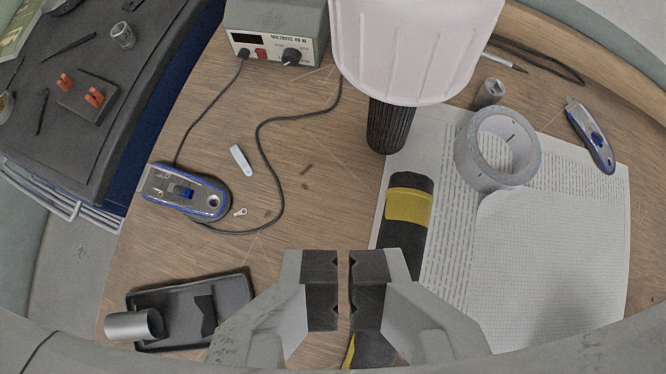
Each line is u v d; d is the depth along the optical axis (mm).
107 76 375
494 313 342
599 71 410
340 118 407
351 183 385
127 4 411
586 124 397
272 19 356
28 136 354
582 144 402
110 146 350
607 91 432
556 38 399
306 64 414
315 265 82
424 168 389
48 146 348
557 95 424
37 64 394
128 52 385
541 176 387
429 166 390
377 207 377
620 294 340
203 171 389
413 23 143
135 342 320
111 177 360
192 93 420
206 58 436
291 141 399
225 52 438
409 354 72
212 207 366
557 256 358
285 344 72
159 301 342
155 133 438
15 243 1047
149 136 425
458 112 410
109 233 1261
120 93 365
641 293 339
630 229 367
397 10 139
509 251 361
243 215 375
